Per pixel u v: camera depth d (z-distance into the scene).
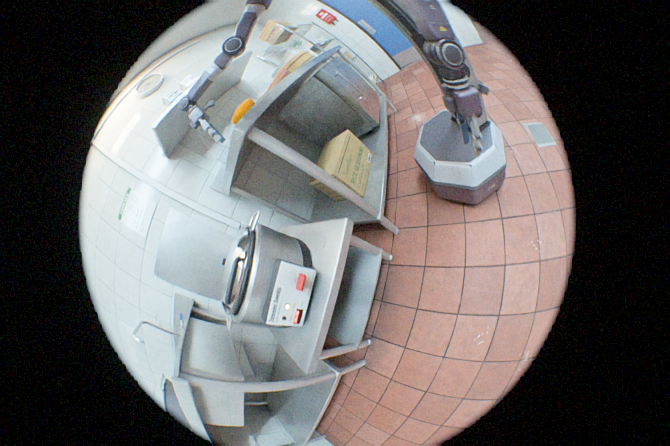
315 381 0.374
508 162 0.339
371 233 0.956
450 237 0.560
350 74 0.749
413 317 0.545
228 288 0.309
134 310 0.247
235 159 0.409
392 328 0.593
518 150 0.271
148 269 0.412
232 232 0.815
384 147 0.794
